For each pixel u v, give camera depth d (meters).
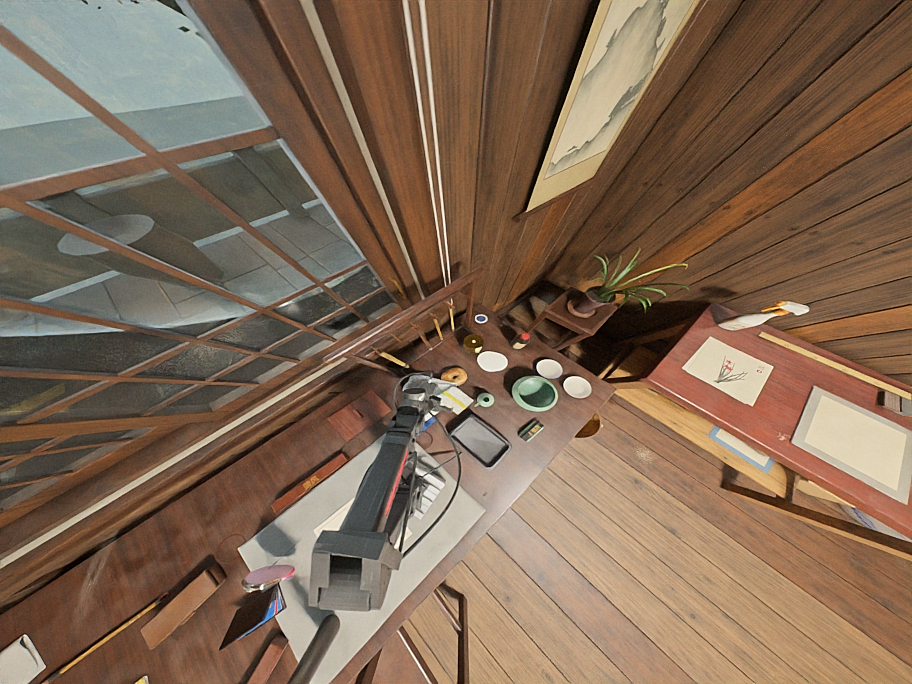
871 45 0.445
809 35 0.474
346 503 0.615
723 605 0.994
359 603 0.243
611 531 1.126
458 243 0.539
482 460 0.654
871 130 0.509
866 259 0.654
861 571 1.045
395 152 0.263
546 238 0.933
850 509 1.127
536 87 0.335
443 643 0.944
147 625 0.485
